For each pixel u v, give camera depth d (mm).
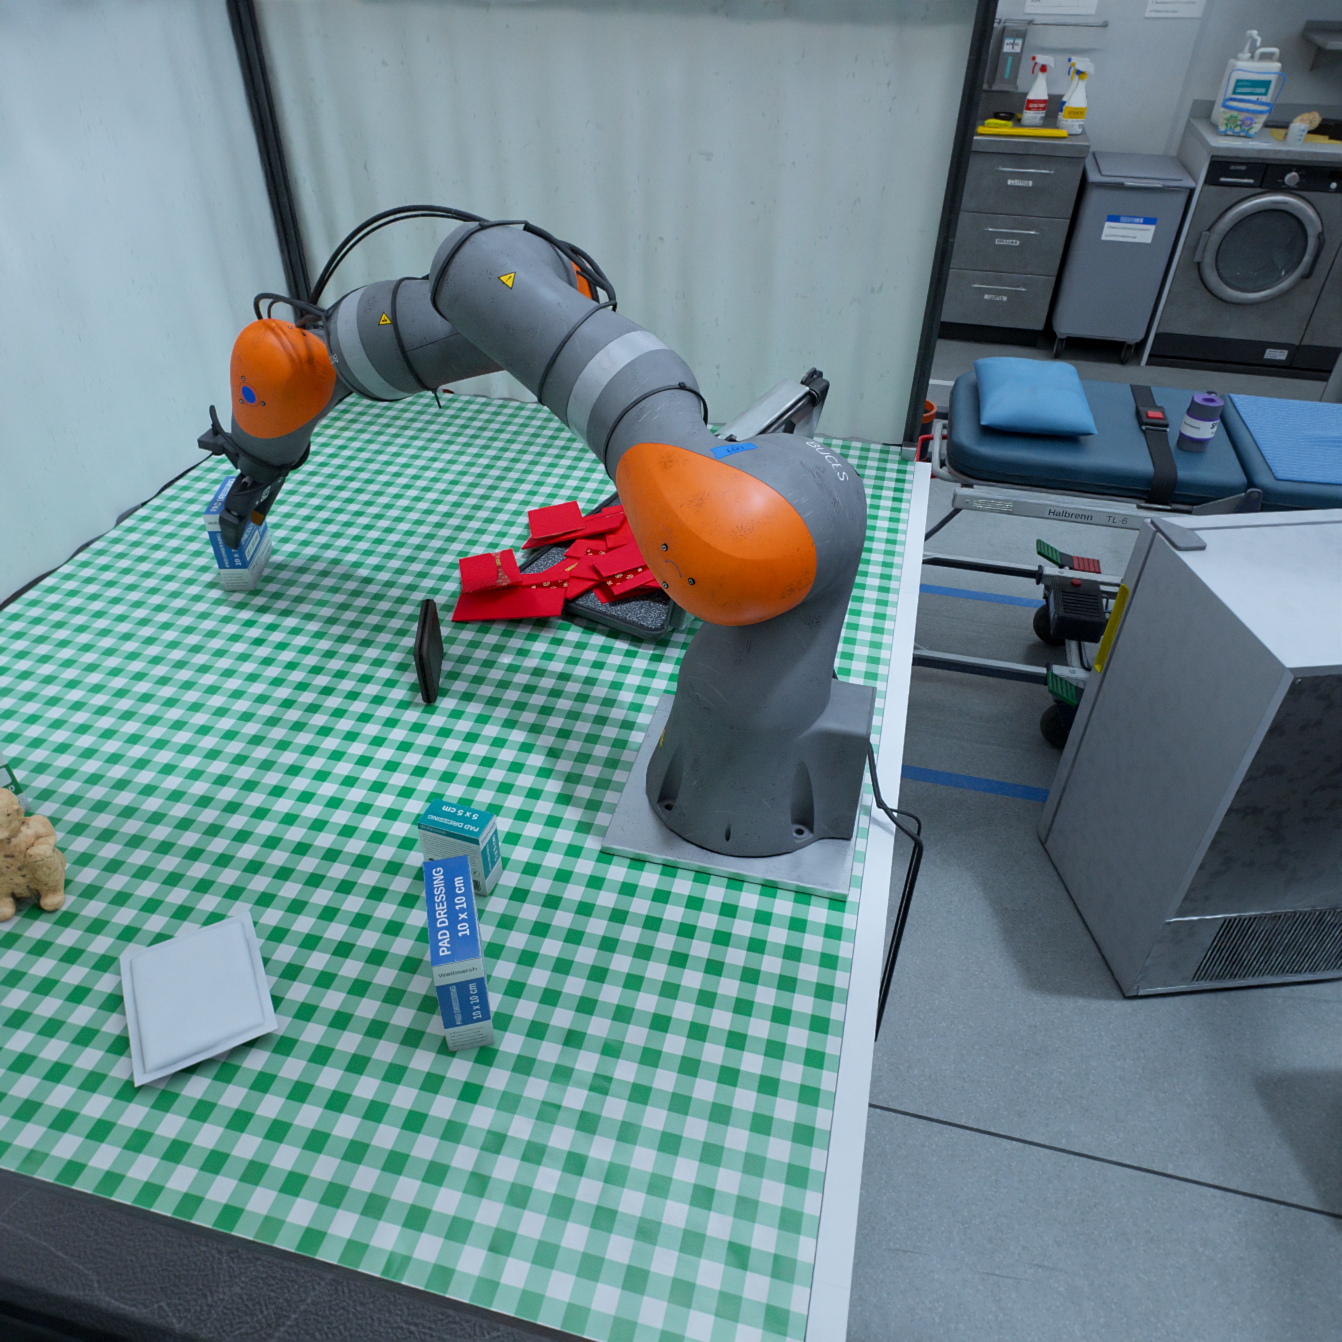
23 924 1080
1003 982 2093
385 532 1723
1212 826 1751
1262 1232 1717
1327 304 4418
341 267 2081
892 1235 1703
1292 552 1799
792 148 1742
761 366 1985
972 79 1595
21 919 1085
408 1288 106
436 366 1223
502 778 1260
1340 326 4457
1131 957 2022
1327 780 1709
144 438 1775
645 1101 932
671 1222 849
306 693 1385
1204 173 4232
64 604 1544
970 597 3207
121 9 1591
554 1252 830
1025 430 2259
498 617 1499
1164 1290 1644
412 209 1243
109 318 1658
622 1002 1013
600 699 1382
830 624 1063
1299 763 1675
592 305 1061
